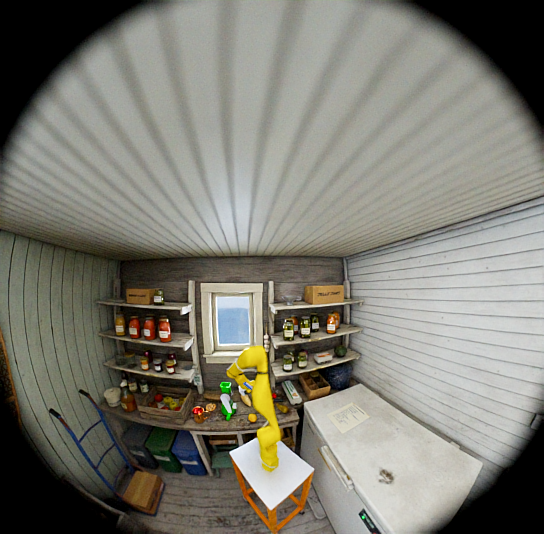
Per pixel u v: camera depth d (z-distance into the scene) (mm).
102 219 326
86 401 335
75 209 210
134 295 787
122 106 71
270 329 1190
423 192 308
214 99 120
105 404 456
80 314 510
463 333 398
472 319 363
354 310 1377
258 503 363
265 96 127
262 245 977
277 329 1298
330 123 172
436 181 242
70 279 447
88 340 539
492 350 225
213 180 314
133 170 201
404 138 161
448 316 503
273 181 346
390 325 930
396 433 429
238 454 456
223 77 89
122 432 467
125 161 169
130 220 401
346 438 511
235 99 127
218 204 433
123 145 134
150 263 1070
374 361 1022
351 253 1335
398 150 195
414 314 735
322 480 423
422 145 159
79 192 168
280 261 1366
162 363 911
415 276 747
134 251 786
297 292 1377
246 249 1059
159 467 465
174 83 77
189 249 927
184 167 248
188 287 1063
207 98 116
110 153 133
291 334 1034
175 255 1051
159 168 227
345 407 778
